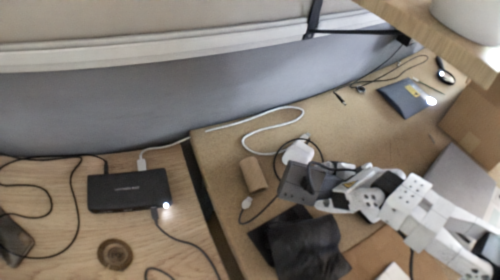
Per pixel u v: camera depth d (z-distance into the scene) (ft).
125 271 0.653
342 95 1.881
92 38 0.970
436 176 0.943
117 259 0.705
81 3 0.899
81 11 0.912
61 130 1.121
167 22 1.088
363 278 0.555
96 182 1.034
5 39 0.811
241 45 1.280
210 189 1.105
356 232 0.823
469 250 0.427
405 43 1.952
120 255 0.723
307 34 1.446
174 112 1.364
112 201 0.955
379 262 0.616
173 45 1.094
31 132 1.048
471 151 1.112
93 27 0.961
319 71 1.748
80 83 1.046
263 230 0.886
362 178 0.653
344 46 1.737
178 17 1.098
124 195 1.007
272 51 1.432
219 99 1.453
